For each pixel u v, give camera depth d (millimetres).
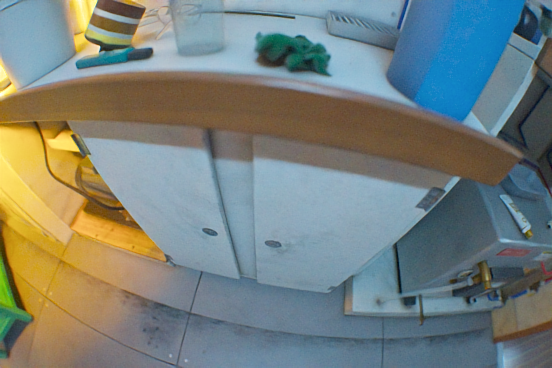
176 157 293
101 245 840
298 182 300
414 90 199
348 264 513
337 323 765
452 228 529
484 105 257
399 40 201
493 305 700
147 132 260
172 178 334
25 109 181
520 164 461
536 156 608
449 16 128
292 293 829
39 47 195
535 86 405
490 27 109
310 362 669
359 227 371
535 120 496
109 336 617
